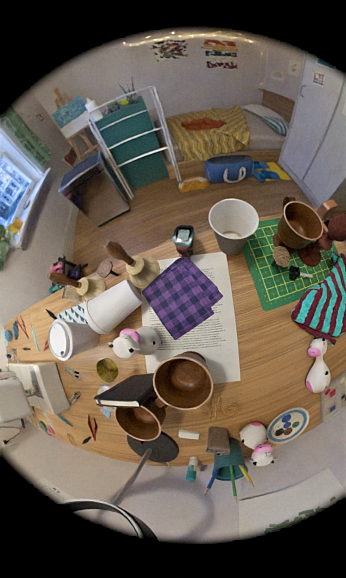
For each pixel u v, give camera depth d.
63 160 1.084
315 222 0.249
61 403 0.266
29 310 0.393
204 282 0.340
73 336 0.237
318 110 0.384
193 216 1.248
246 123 1.034
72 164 1.250
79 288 0.305
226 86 0.917
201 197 1.290
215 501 0.094
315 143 0.692
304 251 0.318
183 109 1.309
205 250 0.360
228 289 0.334
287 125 0.906
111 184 0.972
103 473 0.165
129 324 0.339
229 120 1.098
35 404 0.222
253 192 1.255
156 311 0.329
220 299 0.331
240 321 0.317
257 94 1.013
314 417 0.231
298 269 0.290
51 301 0.383
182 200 1.302
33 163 0.600
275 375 0.281
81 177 0.760
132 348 0.203
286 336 0.298
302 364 0.277
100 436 0.268
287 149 1.061
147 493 0.120
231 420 0.266
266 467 0.172
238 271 0.341
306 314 0.259
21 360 0.350
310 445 0.175
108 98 0.746
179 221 1.250
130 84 0.650
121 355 0.200
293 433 0.221
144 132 0.824
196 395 0.222
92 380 0.315
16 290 0.589
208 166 1.119
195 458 0.235
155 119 1.384
